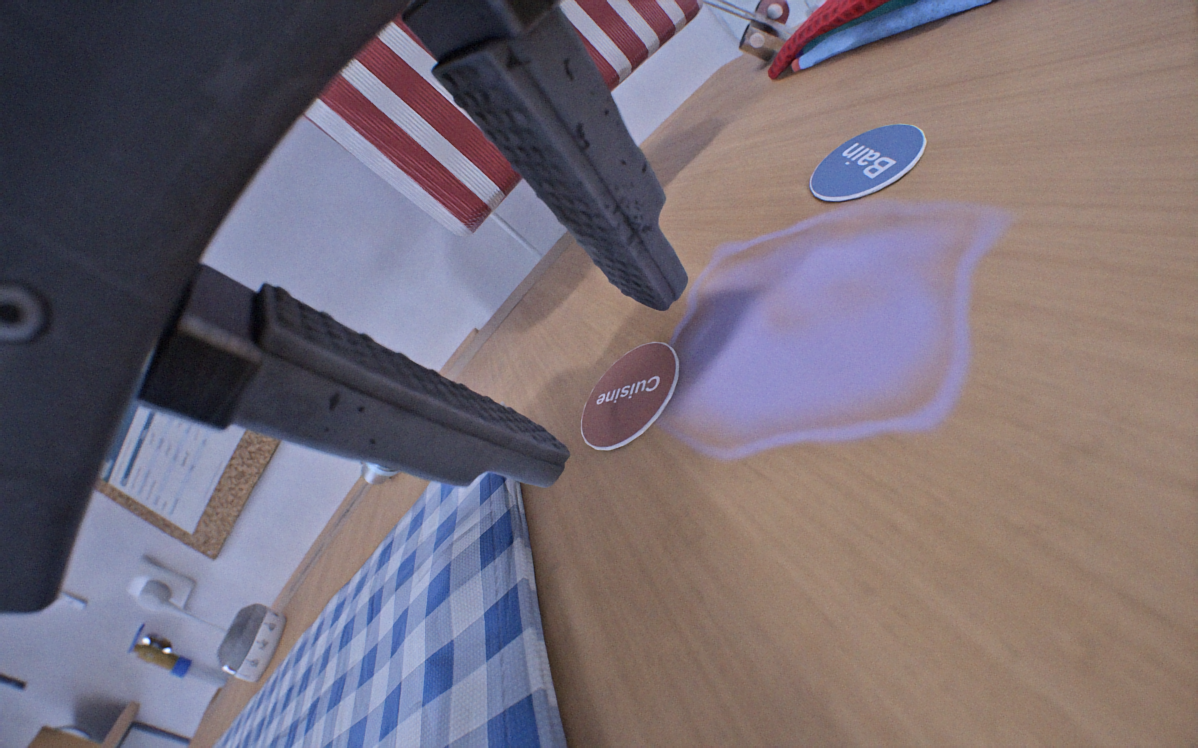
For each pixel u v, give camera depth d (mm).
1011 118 64
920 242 69
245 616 254
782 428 71
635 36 157
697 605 60
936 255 65
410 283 382
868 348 66
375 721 91
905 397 55
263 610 271
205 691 418
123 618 347
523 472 82
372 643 126
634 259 81
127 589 334
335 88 125
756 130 181
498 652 77
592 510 96
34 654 304
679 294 97
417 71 134
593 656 66
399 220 361
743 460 74
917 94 97
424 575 127
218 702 341
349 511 336
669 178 235
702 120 279
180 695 405
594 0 146
